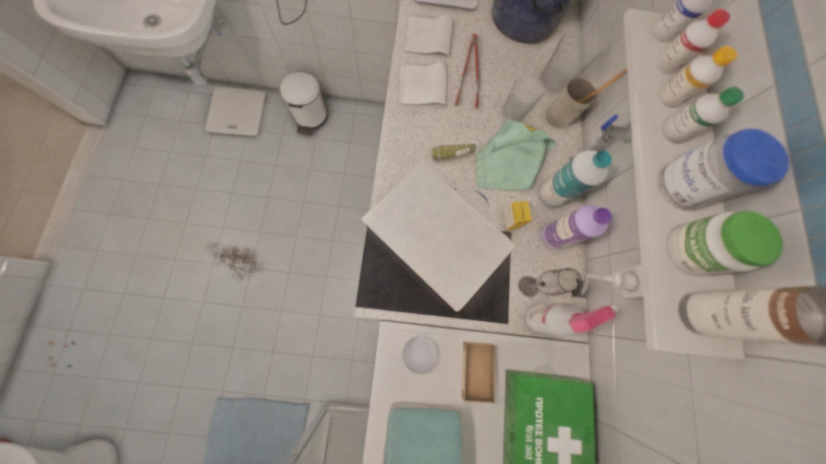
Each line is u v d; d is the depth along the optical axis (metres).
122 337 1.615
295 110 1.777
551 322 0.745
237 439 1.536
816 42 0.450
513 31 1.070
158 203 1.791
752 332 0.401
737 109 0.549
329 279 1.748
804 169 0.446
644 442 0.655
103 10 1.253
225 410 1.561
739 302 0.413
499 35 1.106
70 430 1.506
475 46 1.070
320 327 1.685
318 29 1.531
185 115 1.930
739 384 0.495
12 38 1.407
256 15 1.492
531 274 0.909
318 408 1.593
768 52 0.512
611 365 0.777
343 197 1.867
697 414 0.554
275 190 1.851
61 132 1.856
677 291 0.509
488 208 0.949
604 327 0.818
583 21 1.118
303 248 1.780
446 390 0.821
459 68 1.063
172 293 1.681
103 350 1.596
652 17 0.645
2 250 1.680
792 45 0.479
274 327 1.671
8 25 1.388
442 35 1.062
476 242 0.919
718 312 0.436
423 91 1.019
